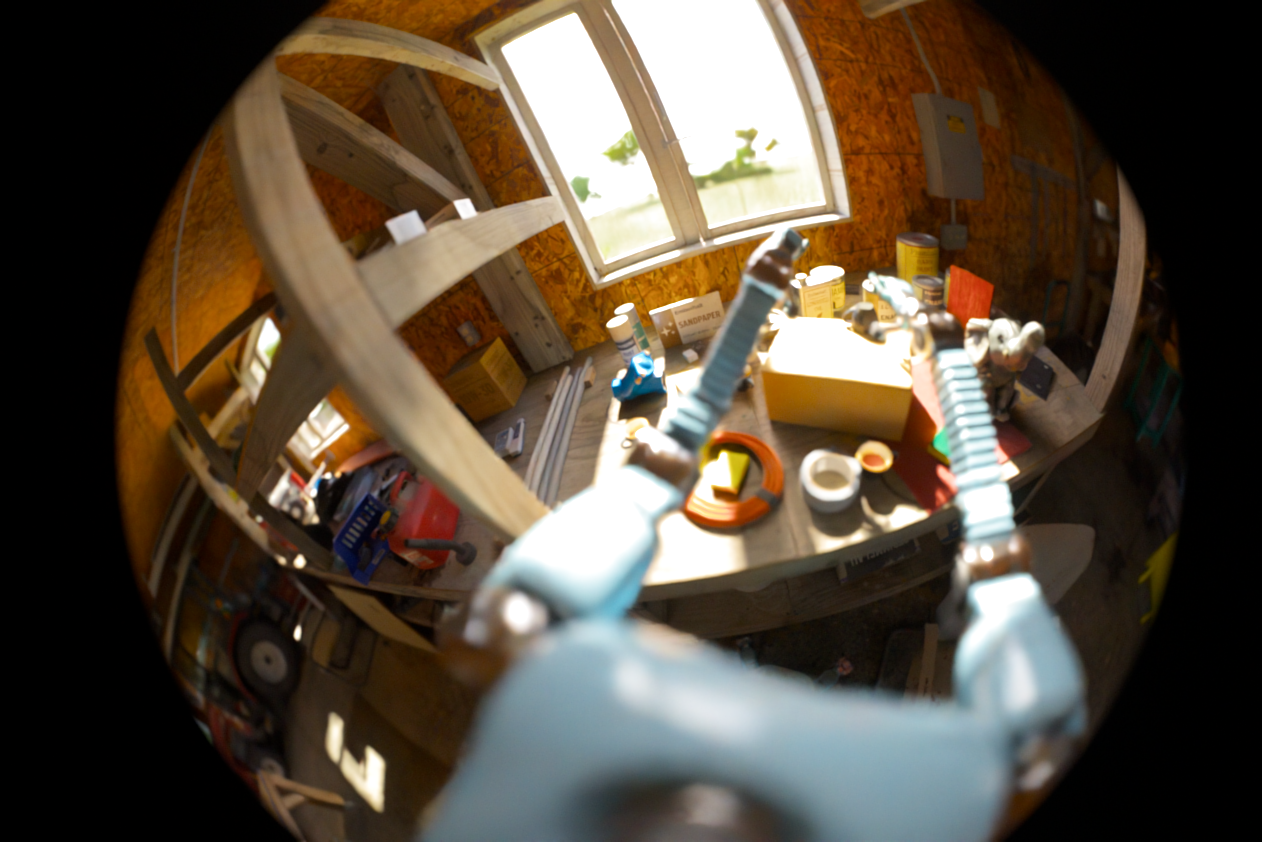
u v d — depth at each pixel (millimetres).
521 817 62
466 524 822
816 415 612
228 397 1155
